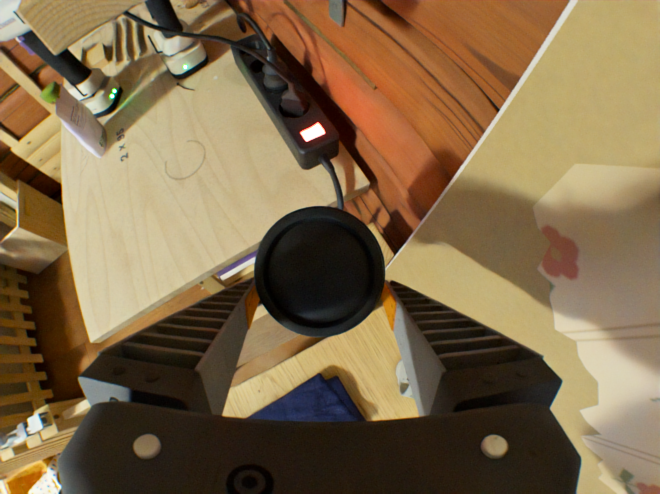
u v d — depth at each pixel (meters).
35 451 0.324
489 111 0.165
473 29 0.129
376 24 0.200
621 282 0.081
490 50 0.129
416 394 0.097
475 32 0.129
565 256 0.108
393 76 0.227
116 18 0.517
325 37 0.311
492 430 0.050
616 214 0.074
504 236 0.145
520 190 0.118
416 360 0.101
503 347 0.088
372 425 0.055
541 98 0.083
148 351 0.081
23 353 0.908
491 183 0.135
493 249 0.160
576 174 0.085
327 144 0.346
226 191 0.371
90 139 0.349
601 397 0.108
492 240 0.157
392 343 0.422
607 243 0.083
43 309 1.112
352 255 0.140
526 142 0.101
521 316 0.160
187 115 0.407
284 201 0.368
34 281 1.150
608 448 0.109
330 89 0.361
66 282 1.157
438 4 0.136
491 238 0.158
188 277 0.341
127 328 1.114
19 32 0.210
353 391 0.403
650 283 0.069
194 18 0.490
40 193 1.081
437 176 0.271
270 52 0.310
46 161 1.016
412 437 0.051
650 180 0.057
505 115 0.103
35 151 0.930
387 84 0.243
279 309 0.138
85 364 1.054
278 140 0.392
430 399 0.083
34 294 1.130
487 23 0.118
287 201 0.368
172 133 0.398
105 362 0.068
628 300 0.080
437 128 0.220
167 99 0.419
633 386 0.086
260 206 0.366
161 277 0.340
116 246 0.349
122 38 0.486
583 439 0.131
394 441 0.050
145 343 0.089
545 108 0.083
